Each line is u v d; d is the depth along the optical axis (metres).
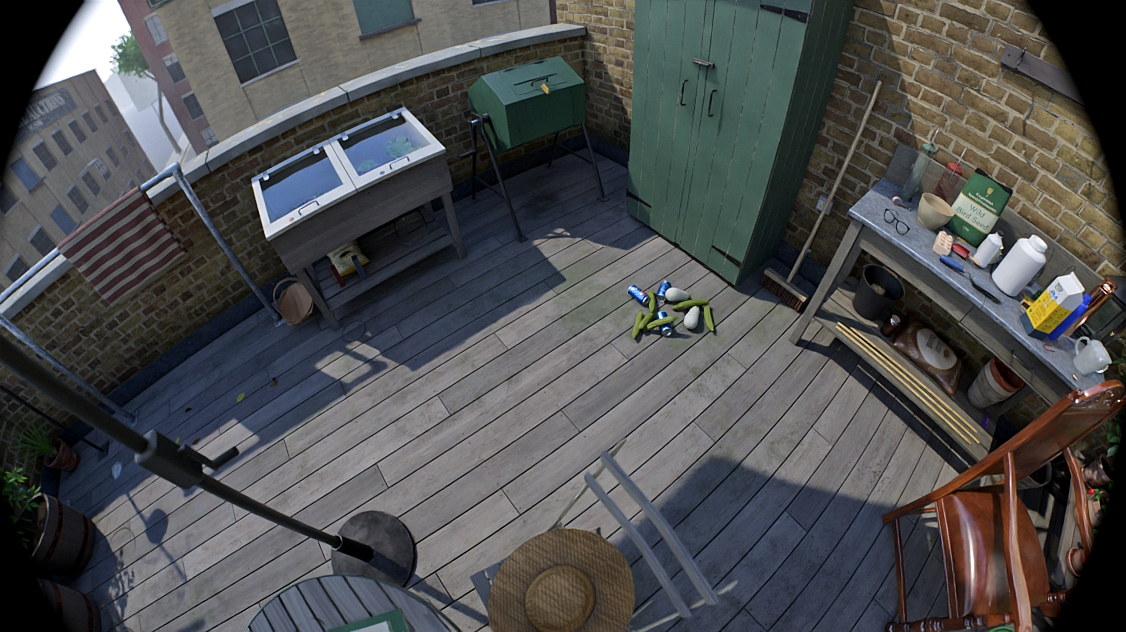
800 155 1.700
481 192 3.014
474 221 2.774
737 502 1.496
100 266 1.304
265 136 1.763
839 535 1.336
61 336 1.416
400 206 1.994
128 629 1.065
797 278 2.264
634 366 1.952
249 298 2.297
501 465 1.679
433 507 1.569
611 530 1.479
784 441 1.638
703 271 2.333
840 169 1.704
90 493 1.502
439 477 1.653
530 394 1.891
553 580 0.885
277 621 0.689
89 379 1.665
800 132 1.547
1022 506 0.832
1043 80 0.693
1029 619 0.512
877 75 1.272
